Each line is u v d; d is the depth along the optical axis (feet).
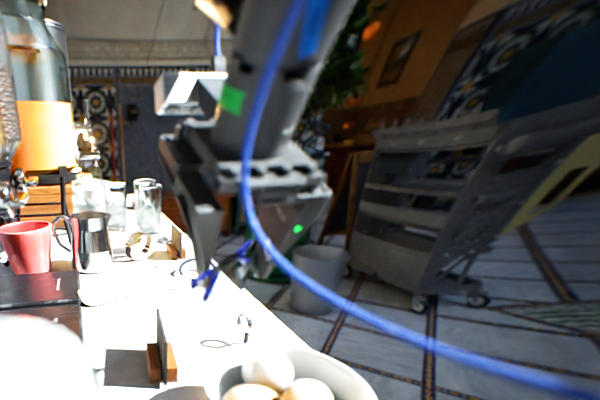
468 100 15.124
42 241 2.447
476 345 7.092
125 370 1.537
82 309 2.064
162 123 13.475
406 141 8.112
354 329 7.649
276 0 0.679
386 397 5.781
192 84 1.060
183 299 2.156
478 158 8.425
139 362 1.586
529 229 13.179
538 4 14.362
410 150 8.122
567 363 6.708
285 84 0.749
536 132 6.955
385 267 8.840
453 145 7.388
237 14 0.809
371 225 9.714
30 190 3.583
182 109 1.100
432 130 7.552
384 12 25.580
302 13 0.677
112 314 2.001
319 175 0.885
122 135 13.134
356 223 9.599
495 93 14.965
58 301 2.043
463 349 6.969
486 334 7.436
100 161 13.686
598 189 16.585
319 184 0.899
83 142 13.318
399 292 9.228
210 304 2.087
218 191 0.848
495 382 6.176
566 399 5.960
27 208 3.650
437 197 15.786
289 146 0.931
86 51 12.178
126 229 3.664
